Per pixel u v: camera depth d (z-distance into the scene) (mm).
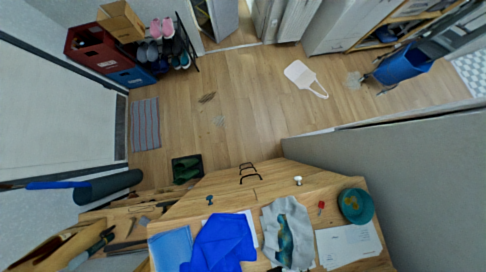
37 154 622
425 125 240
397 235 322
